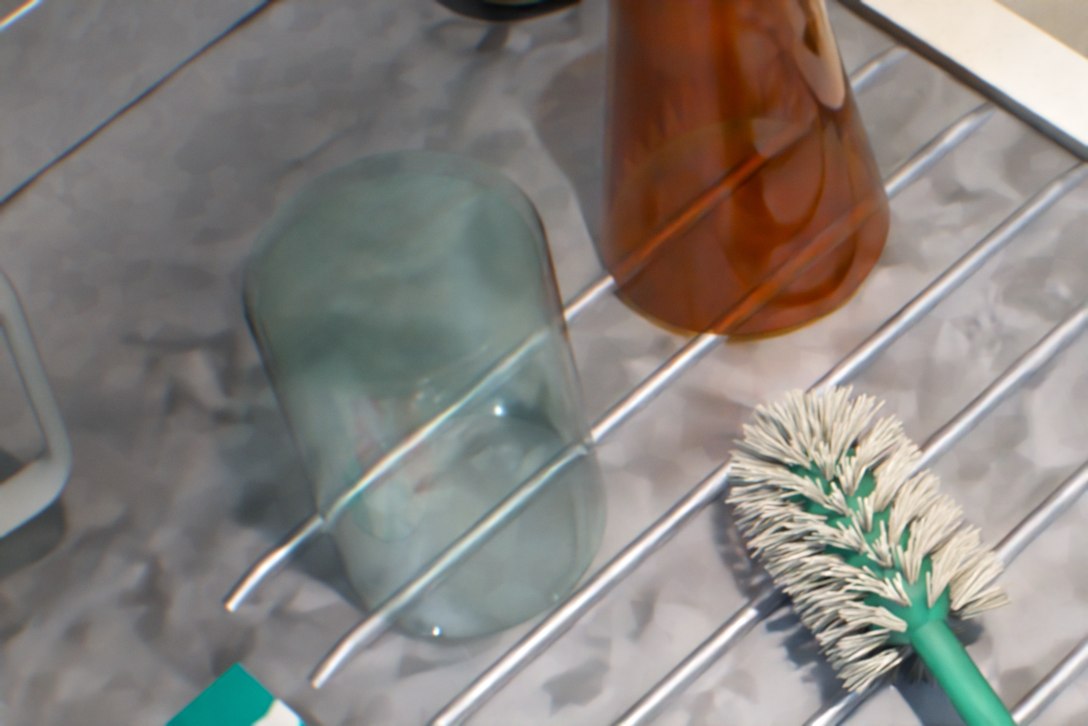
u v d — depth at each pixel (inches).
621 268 37.00
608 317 36.83
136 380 36.52
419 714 33.69
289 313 37.04
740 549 34.83
